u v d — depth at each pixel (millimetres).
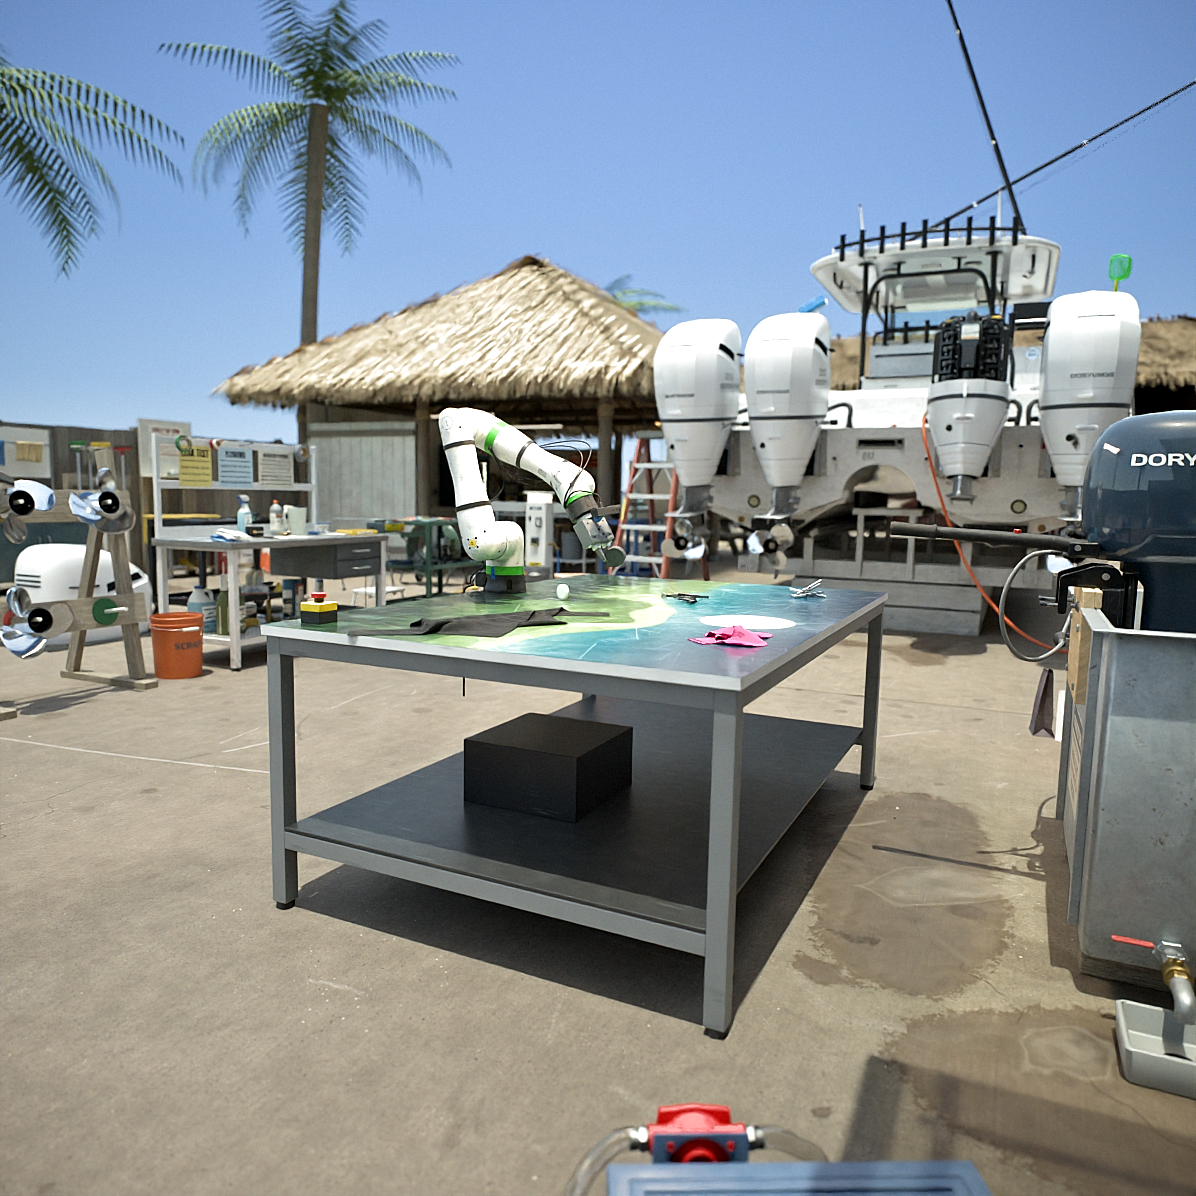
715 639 2193
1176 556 2308
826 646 2534
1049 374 5932
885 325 9916
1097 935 2045
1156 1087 1746
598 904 1976
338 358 12506
